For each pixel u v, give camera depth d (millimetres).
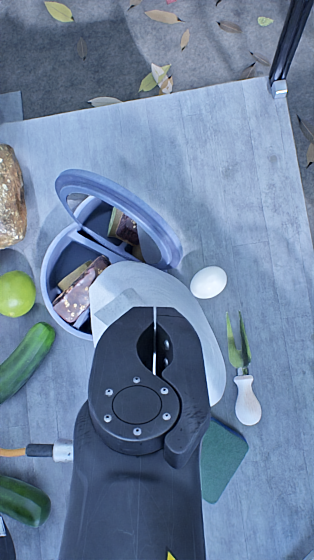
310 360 595
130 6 1465
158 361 284
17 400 634
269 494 583
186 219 635
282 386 596
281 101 638
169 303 376
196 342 247
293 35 536
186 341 247
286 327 603
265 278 614
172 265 528
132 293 342
